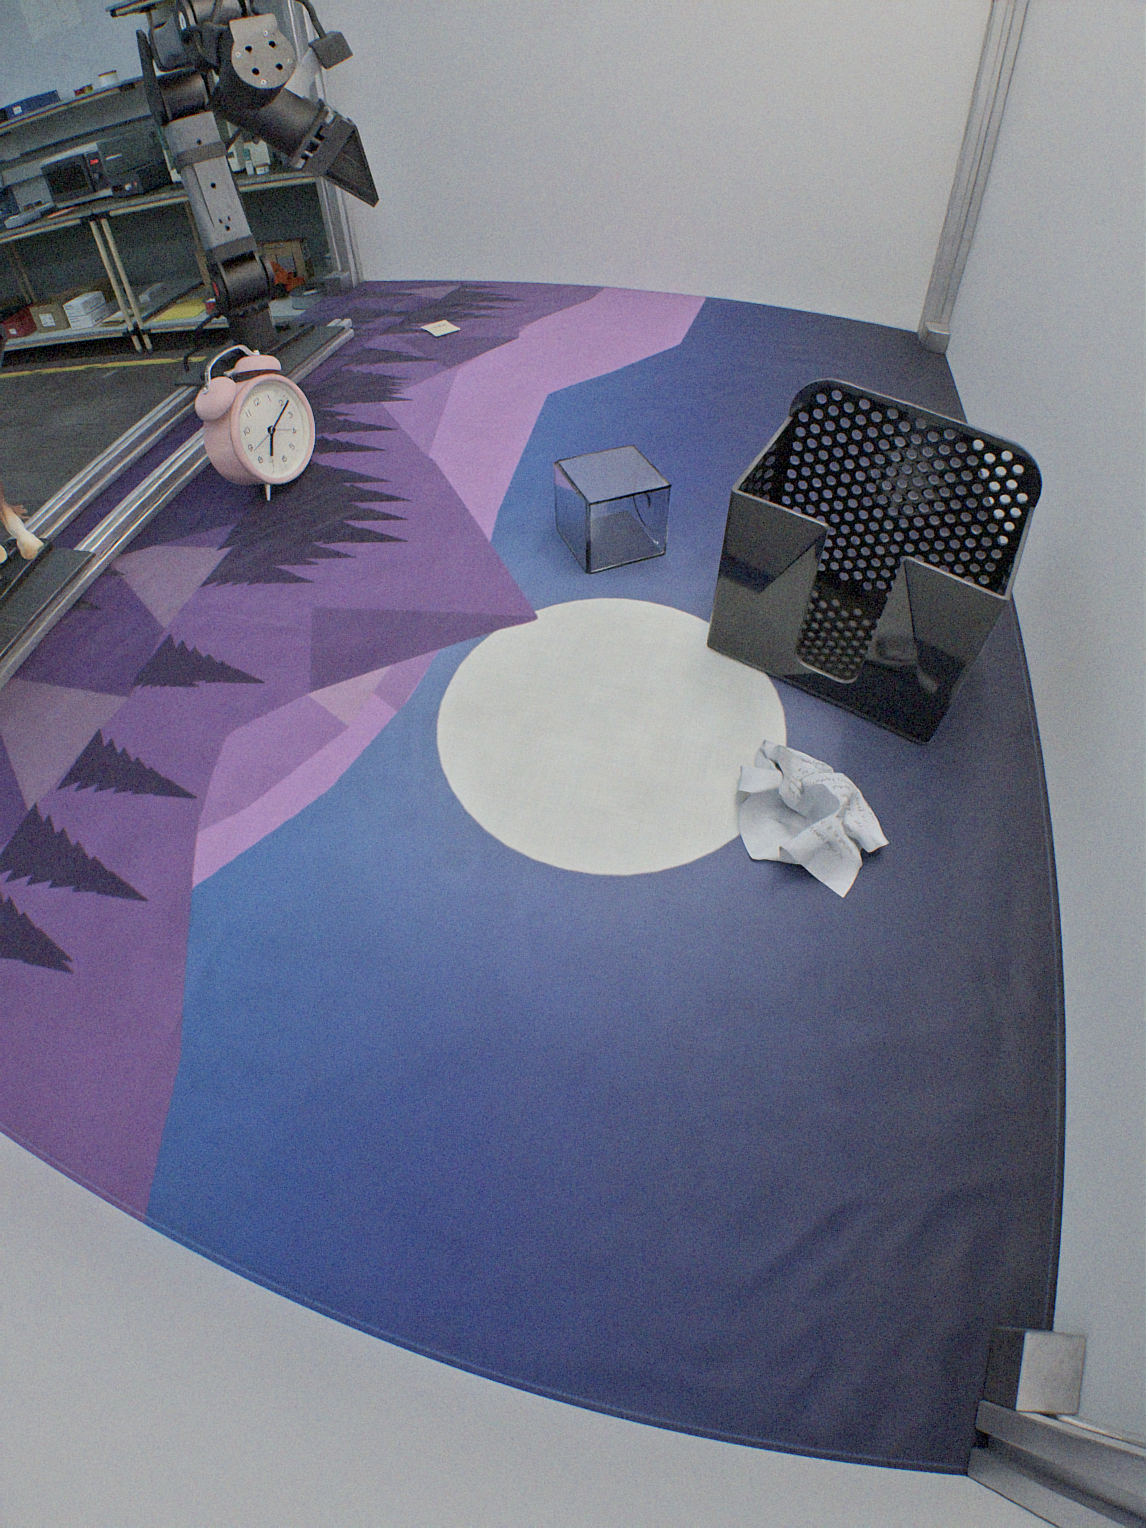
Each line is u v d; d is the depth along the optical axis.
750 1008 0.399
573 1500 0.165
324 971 0.423
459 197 1.030
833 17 0.671
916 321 0.980
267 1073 0.384
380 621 0.606
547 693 0.549
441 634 0.592
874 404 0.465
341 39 0.480
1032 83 0.563
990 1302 0.286
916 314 0.971
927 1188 0.328
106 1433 0.113
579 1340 0.297
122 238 3.273
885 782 0.488
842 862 0.443
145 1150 0.354
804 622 0.576
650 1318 0.302
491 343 0.960
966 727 0.514
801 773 0.482
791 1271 0.310
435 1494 0.146
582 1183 0.346
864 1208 0.326
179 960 0.427
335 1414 0.182
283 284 2.875
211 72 0.632
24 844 0.482
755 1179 0.341
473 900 0.449
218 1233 0.328
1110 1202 0.272
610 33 0.767
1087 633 0.448
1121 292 0.409
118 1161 0.349
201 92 0.644
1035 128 0.565
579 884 0.453
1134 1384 0.201
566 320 1.006
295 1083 0.381
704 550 0.647
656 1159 0.352
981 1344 0.274
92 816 0.496
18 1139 0.352
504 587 0.624
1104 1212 0.273
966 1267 0.300
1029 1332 0.250
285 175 2.234
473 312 1.046
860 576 0.621
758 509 0.448
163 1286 0.240
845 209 0.882
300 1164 0.353
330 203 1.053
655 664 0.563
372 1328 0.301
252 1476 0.123
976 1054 0.370
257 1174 0.349
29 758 0.534
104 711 0.561
